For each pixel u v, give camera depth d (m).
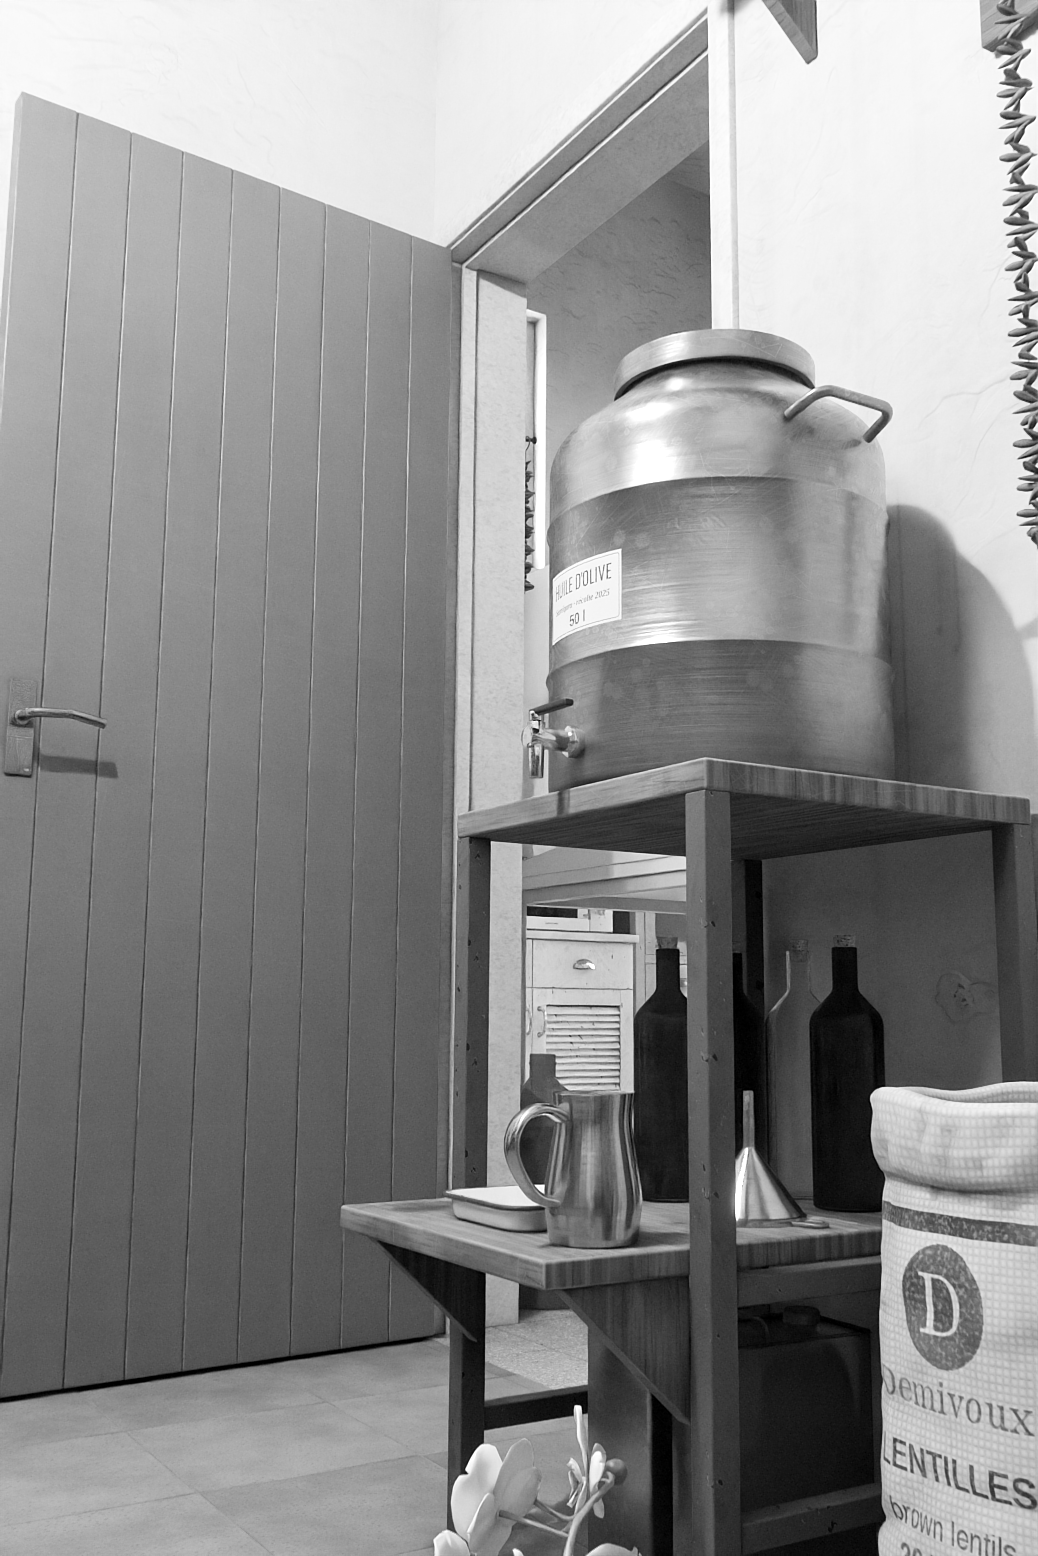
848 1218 1.445
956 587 1.676
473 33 2.880
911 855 1.699
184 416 2.485
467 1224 1.385
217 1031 2.384
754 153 2.072
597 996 5.594
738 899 1.879
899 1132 1.170
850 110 1.905
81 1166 2.228
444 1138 2.660
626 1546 1.486
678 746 1.433
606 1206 1.246
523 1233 1.331
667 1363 1.242
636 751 1.453
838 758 1.448
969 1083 1.596
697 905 1.295
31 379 2.334
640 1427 1.485
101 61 2.620
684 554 1.462
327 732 2.573
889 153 1.835
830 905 1.806
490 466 2.907
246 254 2.595
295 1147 2.440
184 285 2.515
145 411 2.444
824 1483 1.396
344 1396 2.174
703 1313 1.239
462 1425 1.563
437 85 3.002
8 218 2.375
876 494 1.553
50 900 2.250
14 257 2.342
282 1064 2.444
